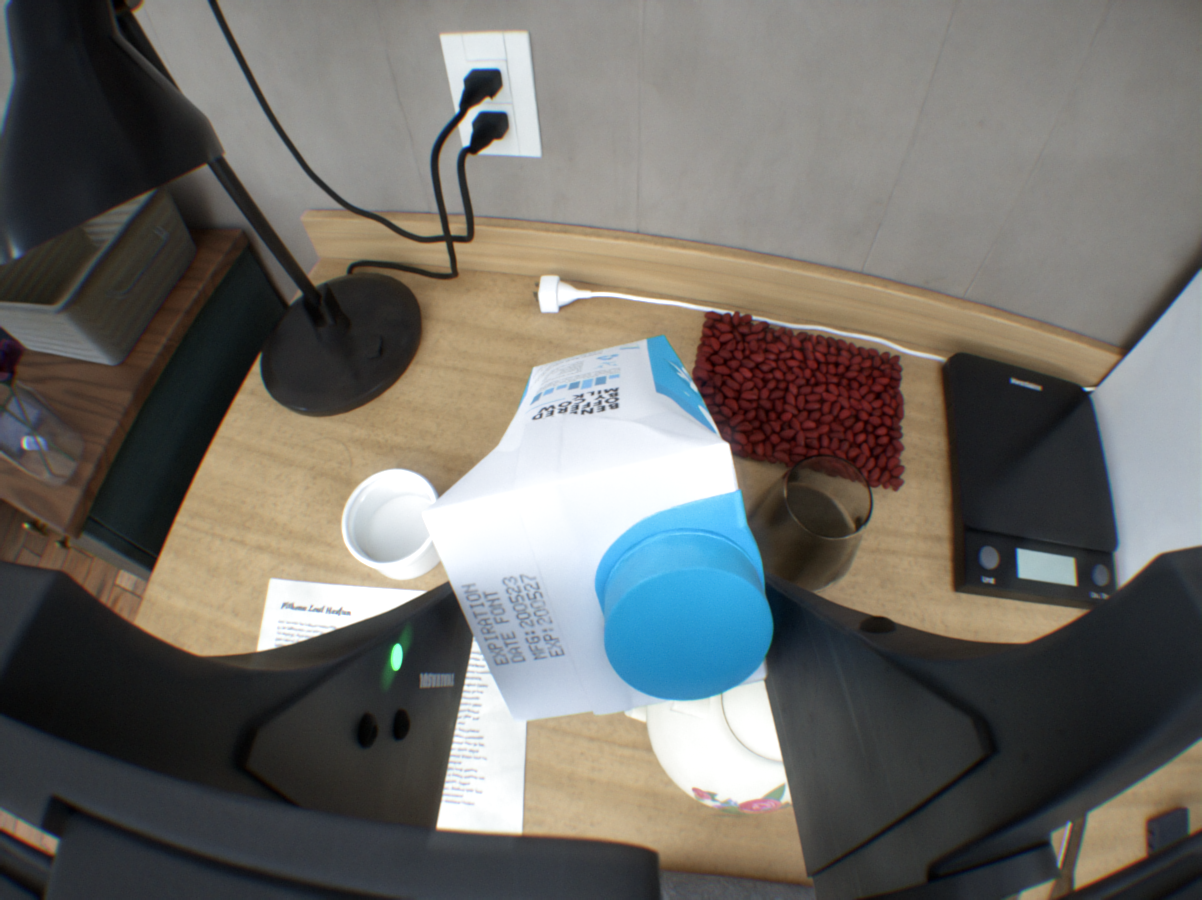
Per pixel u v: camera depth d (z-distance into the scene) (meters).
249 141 0.479
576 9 0.338
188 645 0.394
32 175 0.144
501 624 0.119
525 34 0.357
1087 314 0.438
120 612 1.144
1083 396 0.458
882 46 0.310
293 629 0.403
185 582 0.420
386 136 0.462
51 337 0.452
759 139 0.403
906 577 0.415
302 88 0.421
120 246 0.441
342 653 0.076
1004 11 0.256
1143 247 0.355
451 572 0.115
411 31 0.367
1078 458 0.426
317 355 0.501
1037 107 0.303
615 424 0.119
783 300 0.521
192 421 0.576
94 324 0.435
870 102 0.349
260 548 0.436
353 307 0.527
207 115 0.450
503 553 0.113
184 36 0.367
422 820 0.095
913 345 0.523
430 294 0.562
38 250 0.499
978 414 0.449
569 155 0.454
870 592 0.411
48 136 0.144
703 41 0.343
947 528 0.433
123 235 0.441
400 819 0.085
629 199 0.483
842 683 0.085
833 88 0.349
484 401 0.499
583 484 0.107
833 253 0.480
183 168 0.192
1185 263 0.345
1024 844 0.055
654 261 0.517
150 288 0.501
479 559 0.113
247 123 0.459
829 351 0.494
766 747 0.242
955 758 0.052
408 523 0.440
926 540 0.429
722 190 0.453
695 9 0.323
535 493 0.107
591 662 0.119
